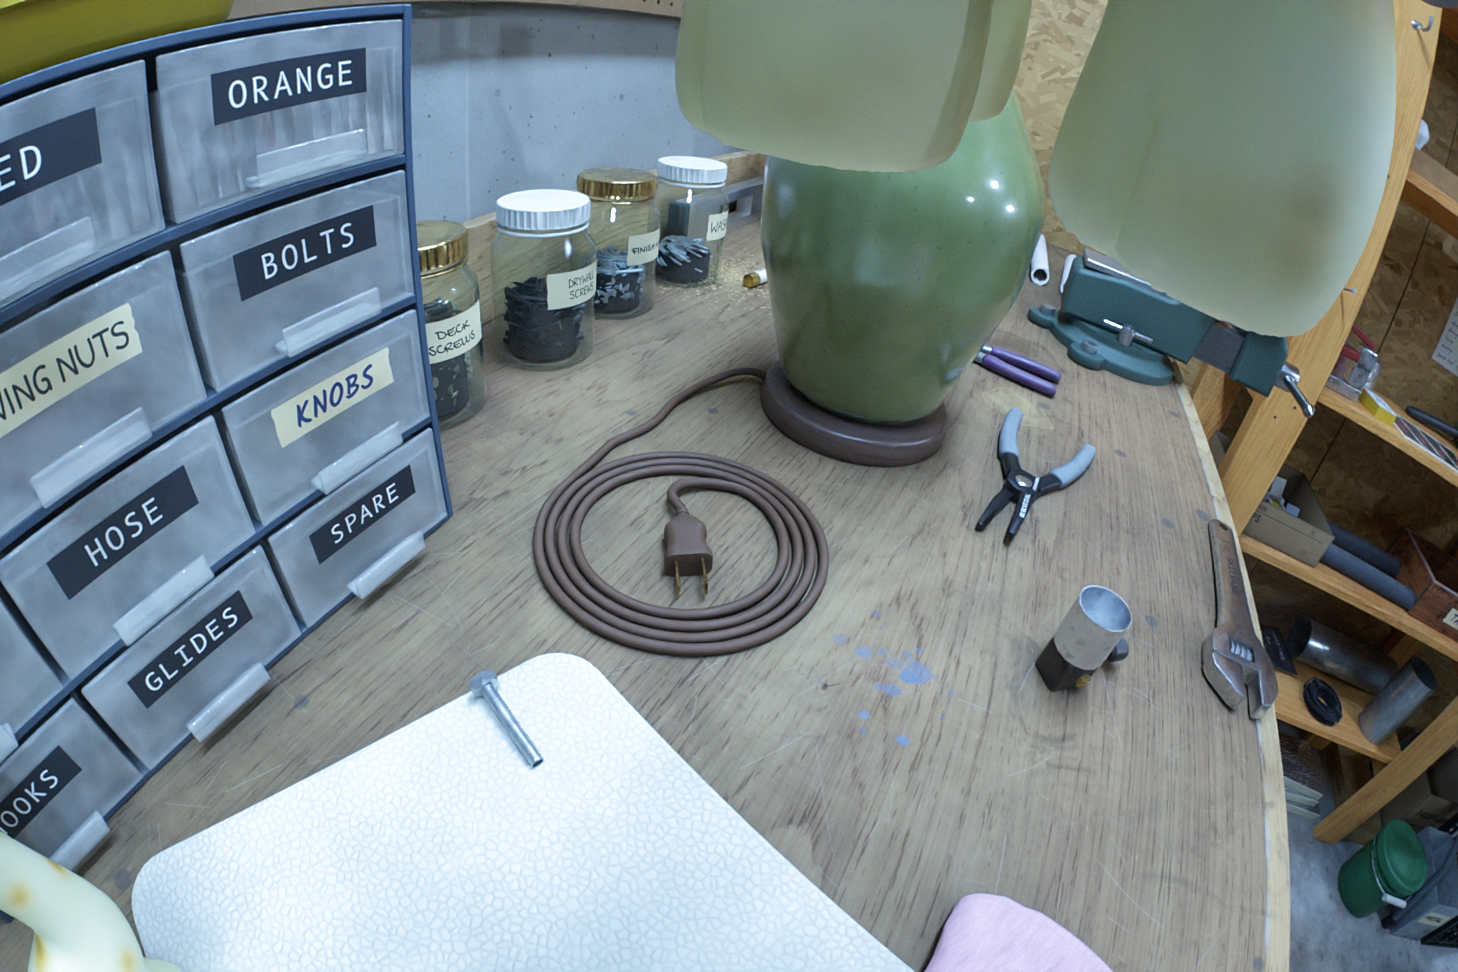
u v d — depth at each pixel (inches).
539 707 9.79
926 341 13.69
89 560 5.84
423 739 8.99
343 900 6.76
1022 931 7.35
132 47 4.04
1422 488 33.94
